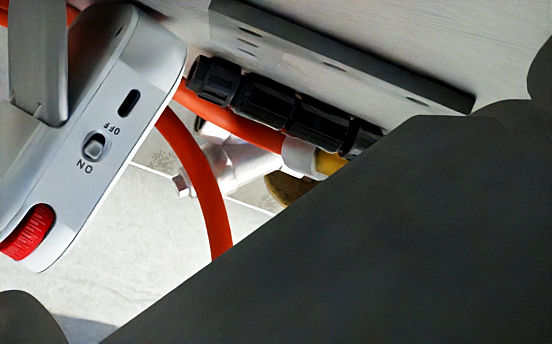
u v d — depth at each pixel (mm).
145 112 276
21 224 273
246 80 342
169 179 733
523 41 141
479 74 180
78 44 312
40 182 267
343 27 189
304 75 293
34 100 288
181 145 490
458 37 156
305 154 439
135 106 275
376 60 207
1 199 266
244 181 543
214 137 535
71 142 269
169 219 745
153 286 753
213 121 482
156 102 277
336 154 433
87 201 274
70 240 274
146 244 735
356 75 216
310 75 287
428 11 147
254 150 538
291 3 186
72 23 339
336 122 350
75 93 279
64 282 689
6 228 268
